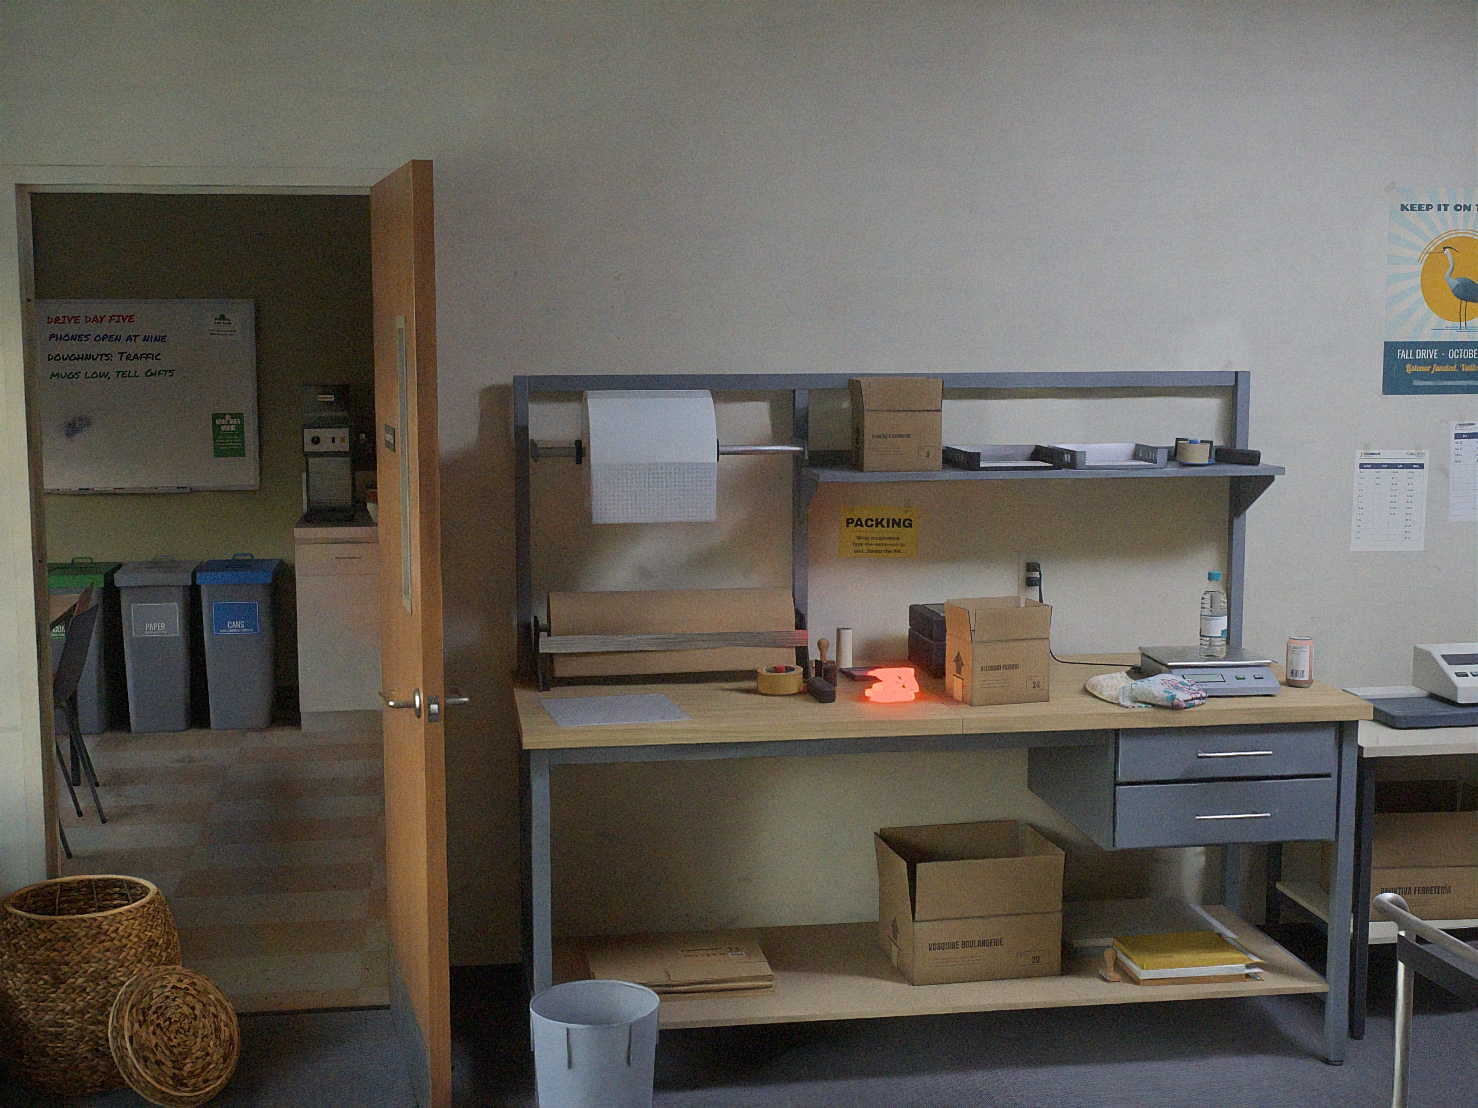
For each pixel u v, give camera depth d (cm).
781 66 494.2
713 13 490.0
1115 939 485.3
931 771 523.3
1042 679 457.6
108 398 865.3
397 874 473.3
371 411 884.4
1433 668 511.9
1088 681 469.8
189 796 733.8
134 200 857.8
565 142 488.4
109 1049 450.3
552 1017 427.5
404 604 432.7
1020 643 454.9
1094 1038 488.1
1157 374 514.0
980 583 518.9
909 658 507.9
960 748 446.8
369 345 880.7
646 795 512.3
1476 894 499.4
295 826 690.7
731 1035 490.5
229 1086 458.7
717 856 517.2
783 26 493.1
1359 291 524.9
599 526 501.6
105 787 747.9
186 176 474.6
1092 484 520.2
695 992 459.6
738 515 506.8
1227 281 518.9
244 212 865.4
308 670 832.7
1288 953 497.7
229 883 621.8
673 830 514.5
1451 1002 513.0
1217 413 523.1
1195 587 528.2
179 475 874.0
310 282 873.4
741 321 500.7
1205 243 516.7
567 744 429.0
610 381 492.5
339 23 476.8
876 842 490.7
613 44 487.3
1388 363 528.6
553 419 496.5
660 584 505.9
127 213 858.0
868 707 452.9
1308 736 456.9
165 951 460.9
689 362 499.9
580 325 494.6
